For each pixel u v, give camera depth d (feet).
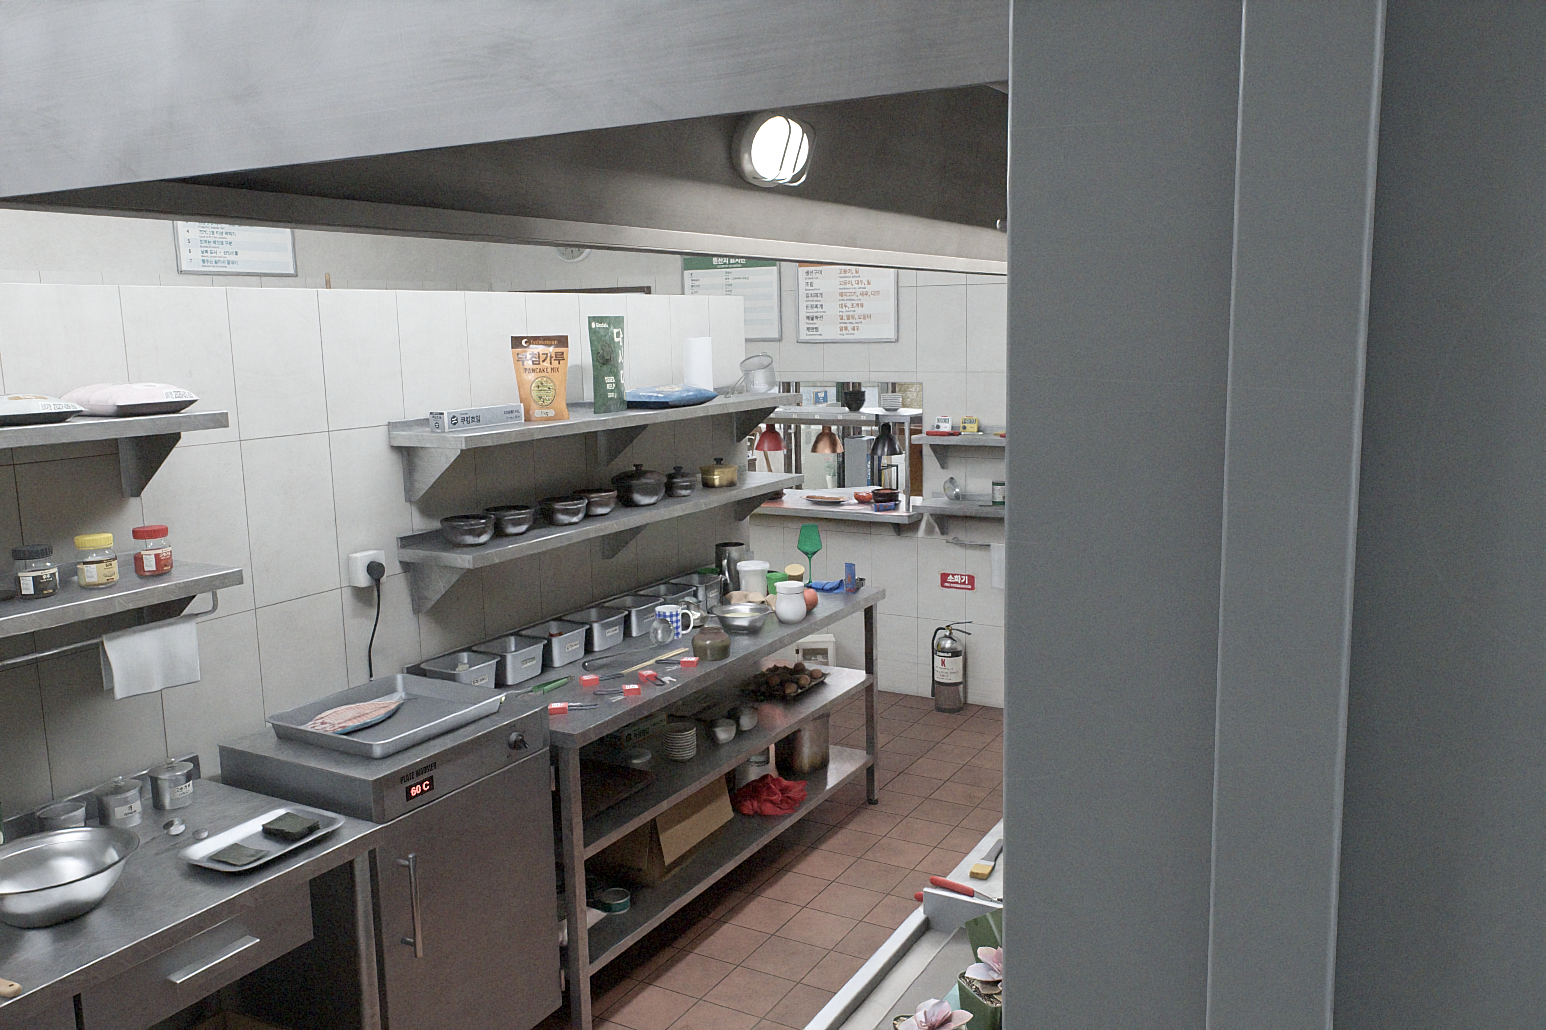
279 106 2.460
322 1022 8.993
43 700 8.110
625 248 5.341
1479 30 0.816
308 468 9.823
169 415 7.852
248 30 2.471
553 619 12.440
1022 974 1.082
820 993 11.096
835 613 13.845
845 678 14.957
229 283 18.170
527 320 11.967
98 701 8.433
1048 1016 1.076
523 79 2.150
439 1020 9.061
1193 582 0.959
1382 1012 0.937
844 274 19.287
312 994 9.004
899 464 38.681
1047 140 0.966
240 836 7.974
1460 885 0.897
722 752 12.471
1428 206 0.844
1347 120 0.826
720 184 5.975
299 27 2.400
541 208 4.959
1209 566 0.951
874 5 1.812
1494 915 0.889
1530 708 0.858
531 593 12.251
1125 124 0.935
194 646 8.159
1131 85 0.929
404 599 10.790
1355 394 0.848
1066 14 0.945
